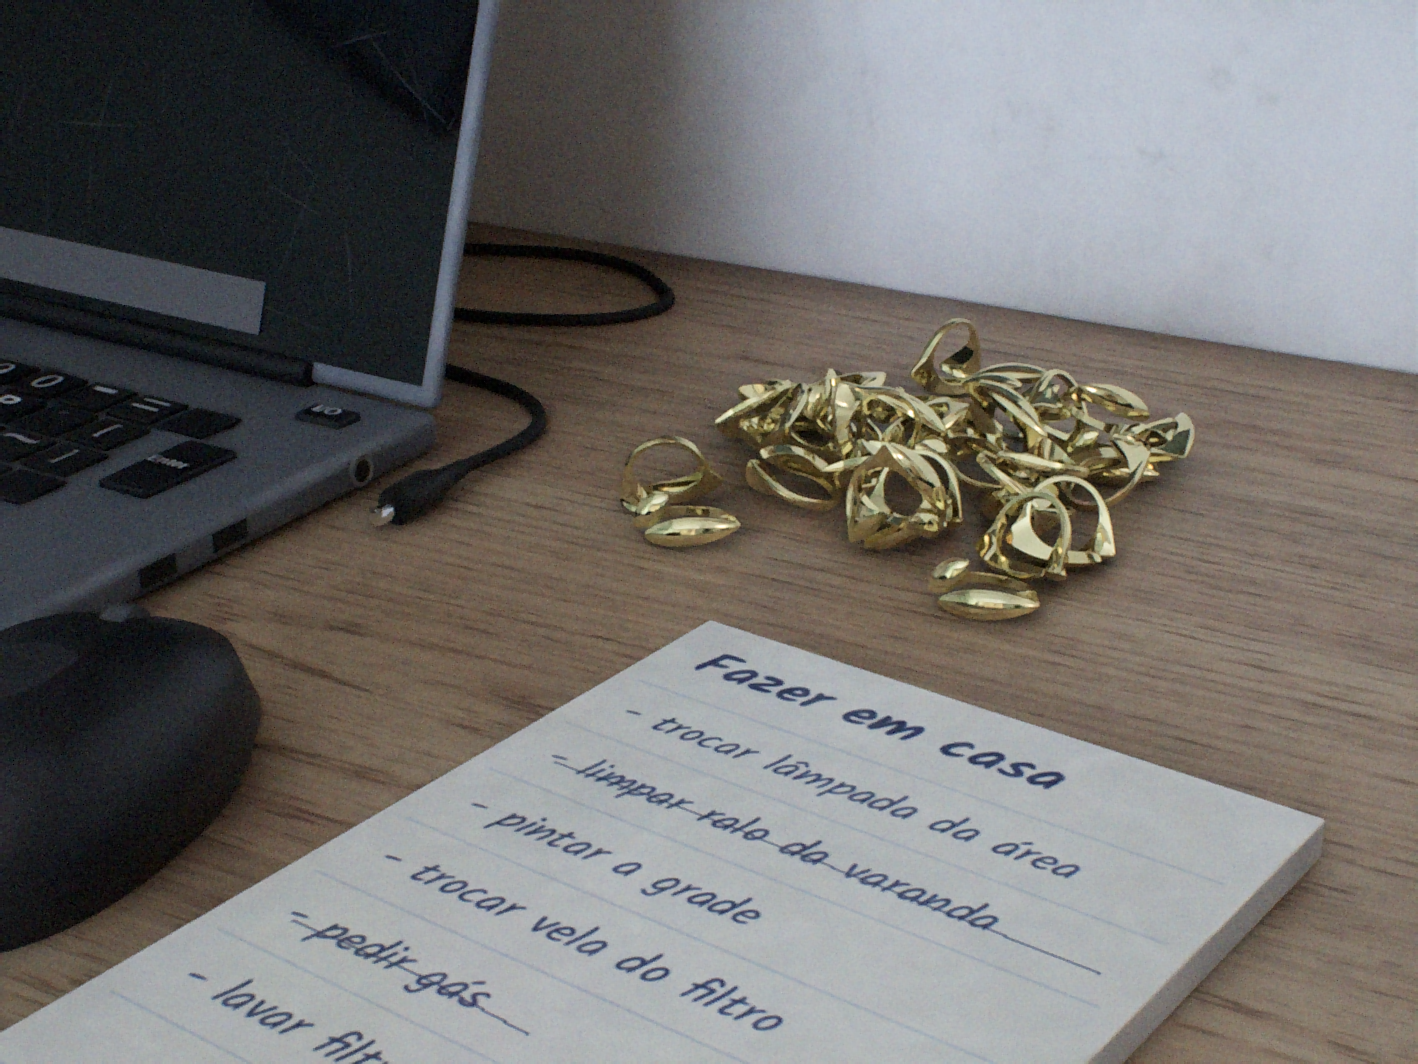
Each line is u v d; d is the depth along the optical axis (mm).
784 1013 392
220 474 598
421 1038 386
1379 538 597
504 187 852
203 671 465
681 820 450
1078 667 530
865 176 780
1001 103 748
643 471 637
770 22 777
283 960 406
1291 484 630
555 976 402
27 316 707
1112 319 756
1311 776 485
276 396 651
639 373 709
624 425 669
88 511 576
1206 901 424
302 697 516
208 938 413
